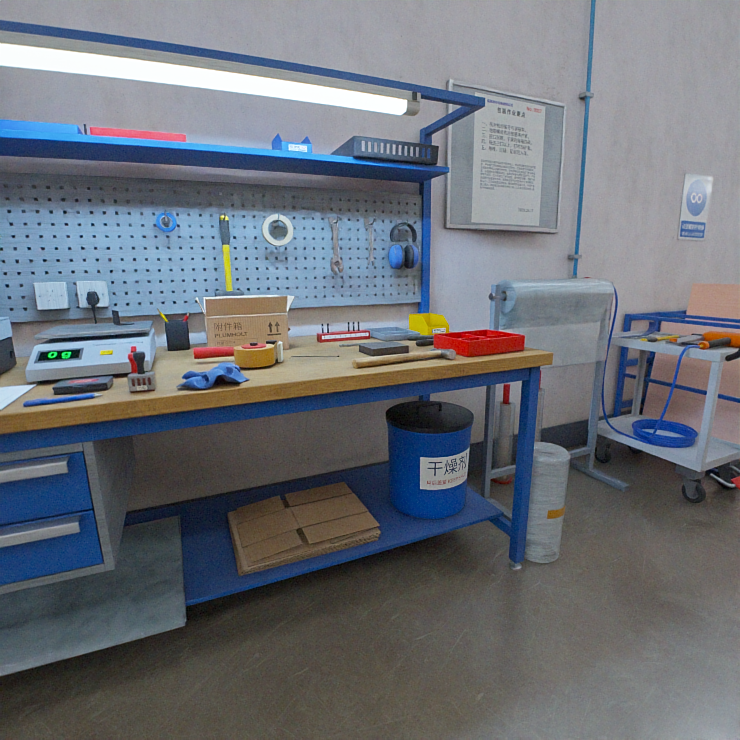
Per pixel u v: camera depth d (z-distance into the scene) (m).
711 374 1.782
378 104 1.318
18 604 1.160
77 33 0.997
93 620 1.110
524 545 1.520
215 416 1.003
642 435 2.128
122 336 1.229
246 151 1.348
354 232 1.756
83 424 0.895
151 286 1.498
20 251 1.325
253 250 1.612
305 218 1.666
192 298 1.559
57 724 0.992
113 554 0.982
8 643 1.029
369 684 1.107
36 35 0.956
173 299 1.534
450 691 1.083
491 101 1.919
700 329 2.455
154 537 1.478
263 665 1.165
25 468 0.839
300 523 1.474
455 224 1.969
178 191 1.472
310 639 1.252
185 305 1.555
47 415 0.836
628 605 1.351
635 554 1.600
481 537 1.733
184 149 1.282
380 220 1.790
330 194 1.686
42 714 1.015
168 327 1.452
